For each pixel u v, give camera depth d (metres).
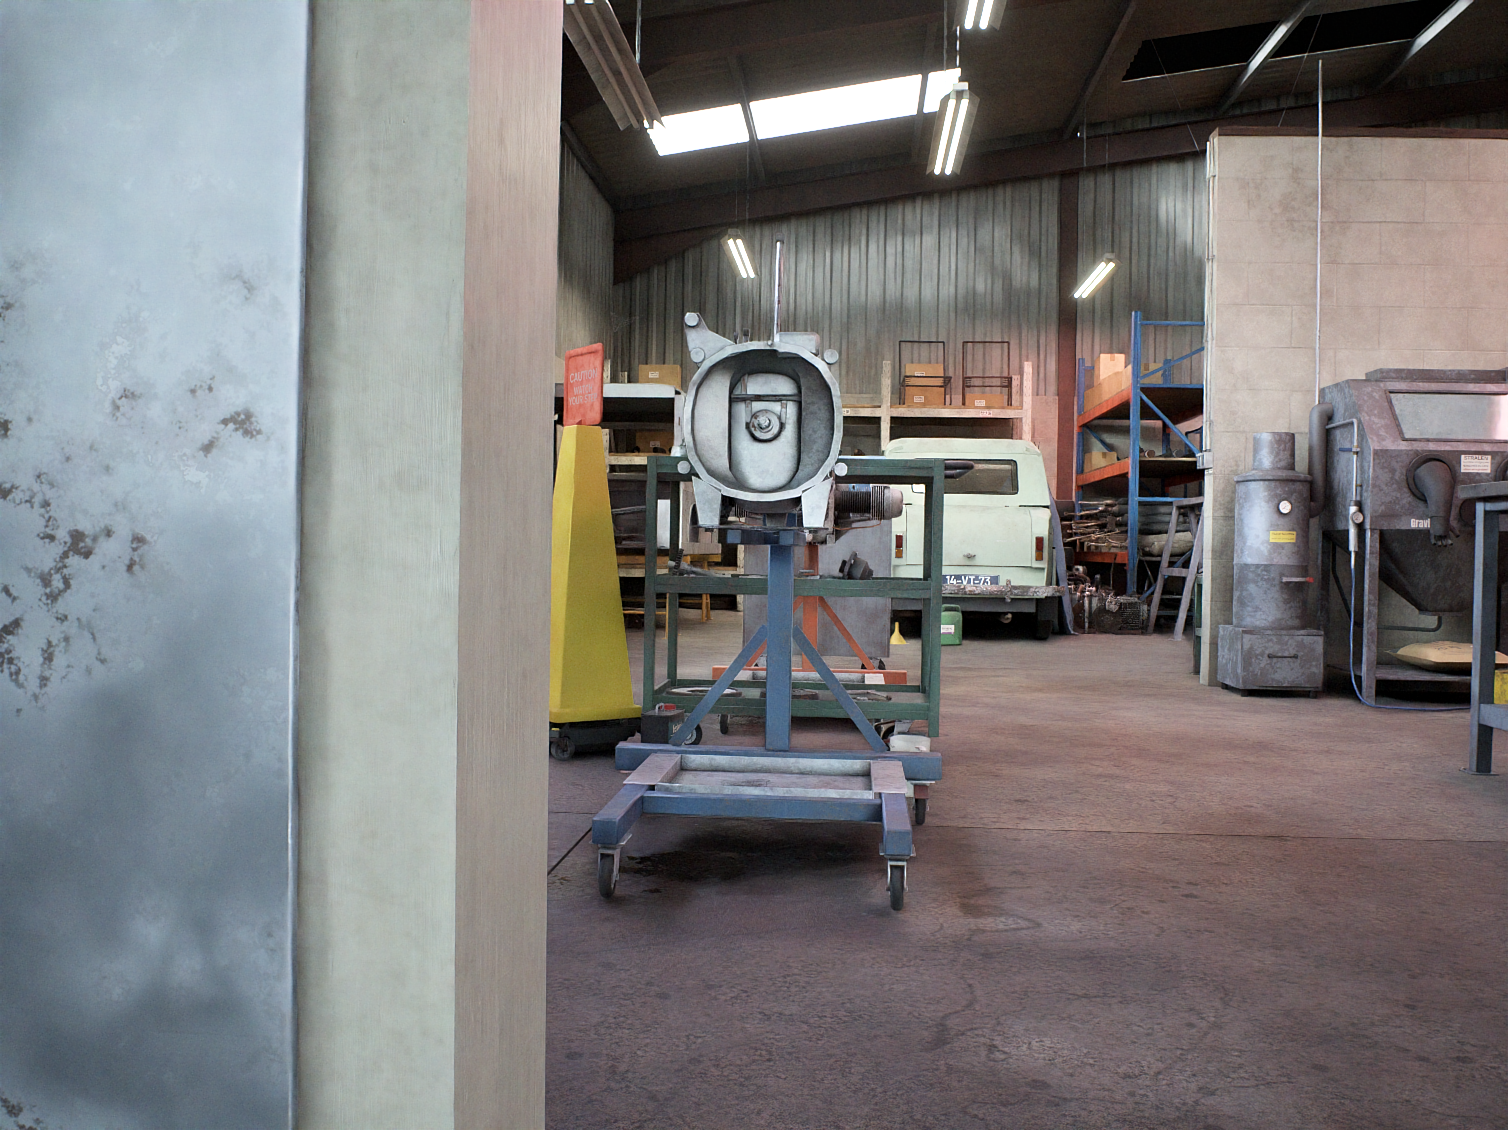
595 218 13.239
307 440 0.329
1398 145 6.234
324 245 0.328
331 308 0.328
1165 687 6.270
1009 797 3.396
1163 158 13.803
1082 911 2.319
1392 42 12.458
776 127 12.683
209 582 0.298
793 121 12.637
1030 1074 1.584
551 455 0.422
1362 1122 1.447
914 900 2.379
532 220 0.391
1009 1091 1.533
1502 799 3.434
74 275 0.301
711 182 14.186
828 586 3.635
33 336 0.302
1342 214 6.262
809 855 2.718
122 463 0.300
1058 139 13.941
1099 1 10.523
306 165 0.298
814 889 2.446
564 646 3.907
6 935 0.304
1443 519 5.405
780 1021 1.755
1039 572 9.151
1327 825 3.084
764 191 14.114
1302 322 6.287
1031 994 1.876
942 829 2.993
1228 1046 1.679
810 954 2.051
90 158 0.300
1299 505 5.883
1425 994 1.880
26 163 0.301
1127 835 2.954
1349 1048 1.671
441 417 0.326
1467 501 5.516
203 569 0.299
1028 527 9.146
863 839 2.877
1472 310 6.213
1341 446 5.943
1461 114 13.467
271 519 0.297
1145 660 7.849
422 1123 0.329
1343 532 5.937
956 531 9.166
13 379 0.302
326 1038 0.331
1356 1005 1.834
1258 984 1.926
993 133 13.746
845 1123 1.441
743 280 14.260
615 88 5.742
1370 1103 1.498
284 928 0.298
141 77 0.299
